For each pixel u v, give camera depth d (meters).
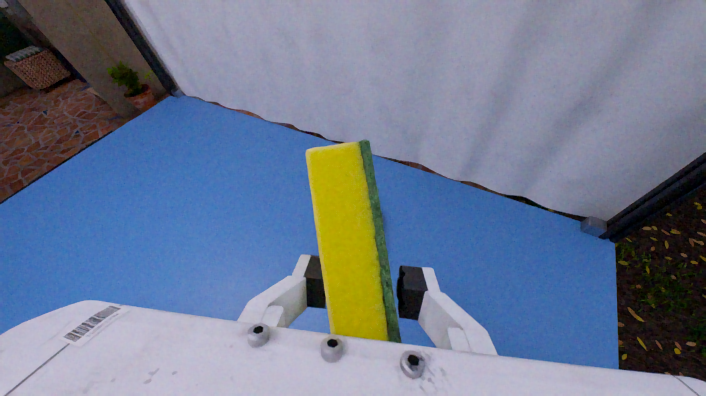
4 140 2.377
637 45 0.310
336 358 0.063
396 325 0.096
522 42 0.362
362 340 0.070
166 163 0.765
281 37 0.578
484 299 0.448
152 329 0.069
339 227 0.099
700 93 0.308
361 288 0.097
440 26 0.409
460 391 0.058
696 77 0.299
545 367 0.064
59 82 3.101
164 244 0.586
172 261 0.556
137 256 0.573
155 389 0.056
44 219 0.672
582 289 0.442
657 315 1.015
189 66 0.858
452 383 0.059
